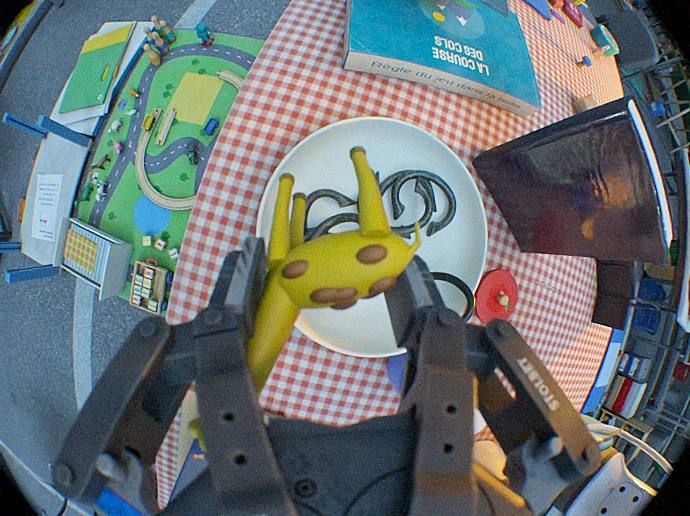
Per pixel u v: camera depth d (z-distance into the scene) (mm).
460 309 262
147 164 907
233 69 937
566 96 340
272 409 288
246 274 88
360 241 89
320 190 260
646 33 437
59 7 654
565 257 345
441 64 260
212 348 63
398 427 53
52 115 753
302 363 291
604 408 1446
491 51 270
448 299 285
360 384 302
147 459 50
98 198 829
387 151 279
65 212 812
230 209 273
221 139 267
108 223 890
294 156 241
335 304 92
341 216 249
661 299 1349
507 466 52
